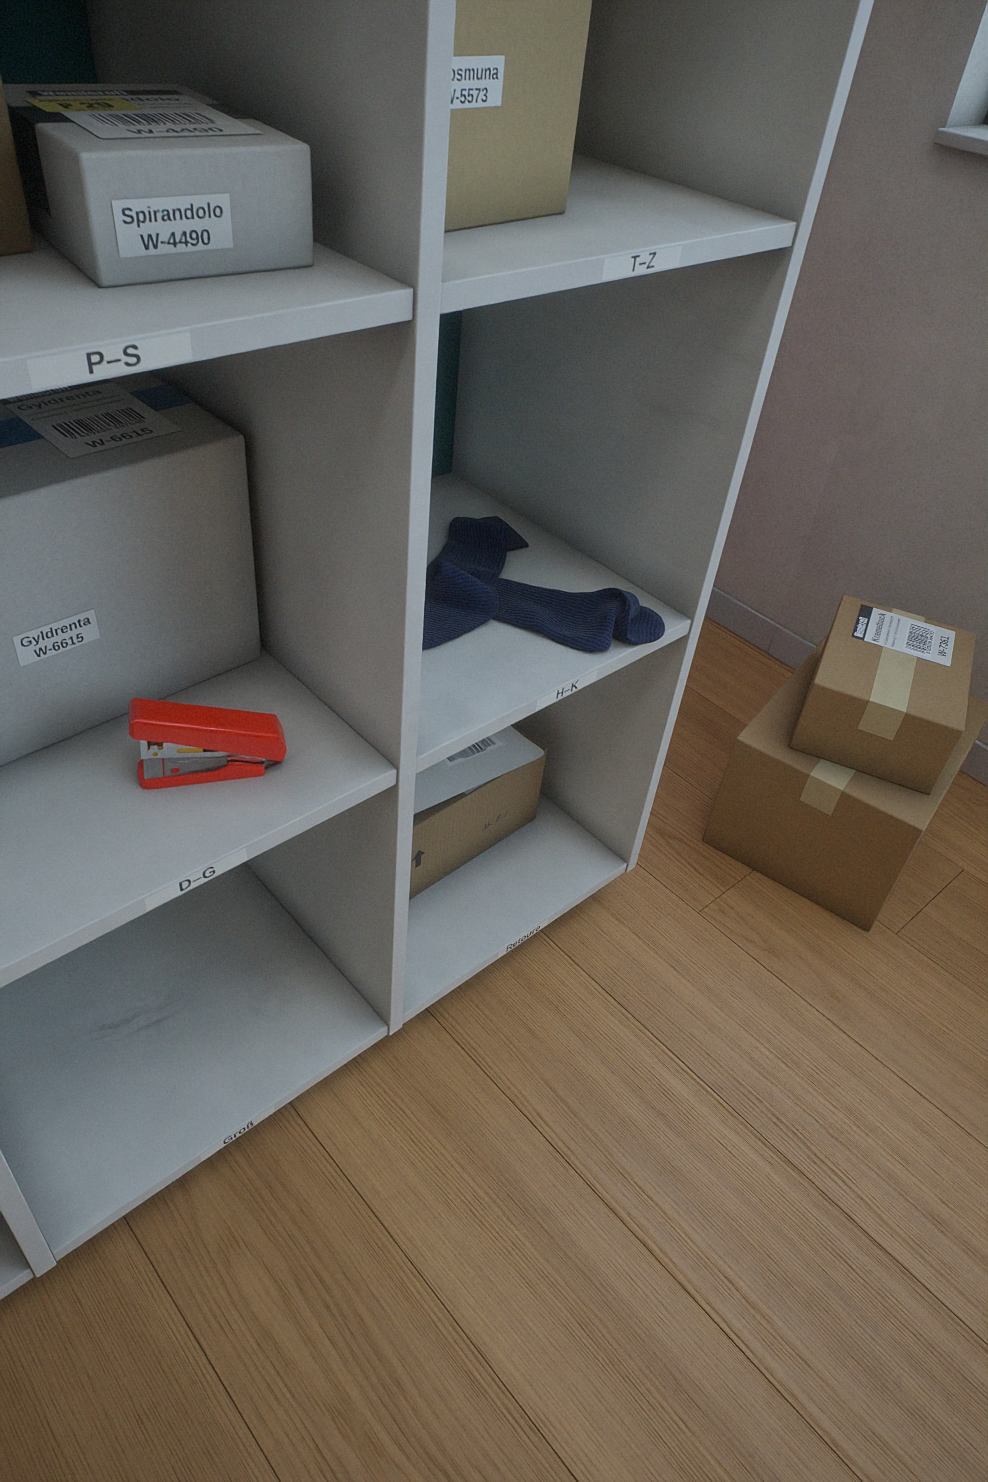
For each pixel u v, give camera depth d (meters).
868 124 1.464
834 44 0.786
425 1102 1.193
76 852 0.795
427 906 1.319
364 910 1.095
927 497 1.617
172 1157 1.036
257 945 1.247
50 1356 0.959
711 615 2.055
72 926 0.741
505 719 0.983
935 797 1.367
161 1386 0.949
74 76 0.818
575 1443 0.945
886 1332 1.045
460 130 0.695
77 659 0.855
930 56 1.370
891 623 1.471
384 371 0.688
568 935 1.404
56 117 0.589
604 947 1.394
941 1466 0.958
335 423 0.759
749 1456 0.950
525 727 1.470
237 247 0.607
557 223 0.785
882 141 1.458
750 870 1.531
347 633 0.876
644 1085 1.237
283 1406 0.946
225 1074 1.112
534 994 1.324
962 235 1.427
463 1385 0.973
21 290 0.562
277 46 0.639
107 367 0.525
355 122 0.612
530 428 1.215
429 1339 1.000
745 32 0.834
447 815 1.275
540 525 1.270
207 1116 1.073
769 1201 1.140
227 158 0.574
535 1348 1.003
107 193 0.549
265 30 0.642
